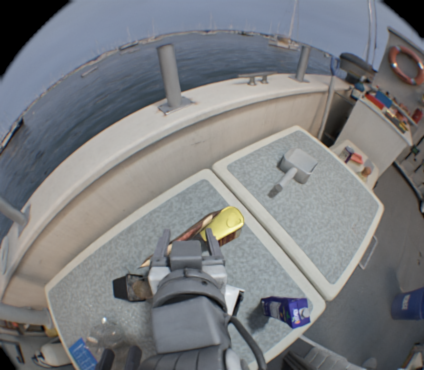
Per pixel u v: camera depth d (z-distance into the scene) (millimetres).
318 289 368
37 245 307
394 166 1527
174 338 87
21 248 221
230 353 71
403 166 1393
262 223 457
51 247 374
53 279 330
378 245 1011
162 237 242
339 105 1067
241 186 502
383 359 484
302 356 540
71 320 277
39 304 411
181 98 440
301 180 495
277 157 562
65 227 392
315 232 433
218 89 525
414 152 1015
